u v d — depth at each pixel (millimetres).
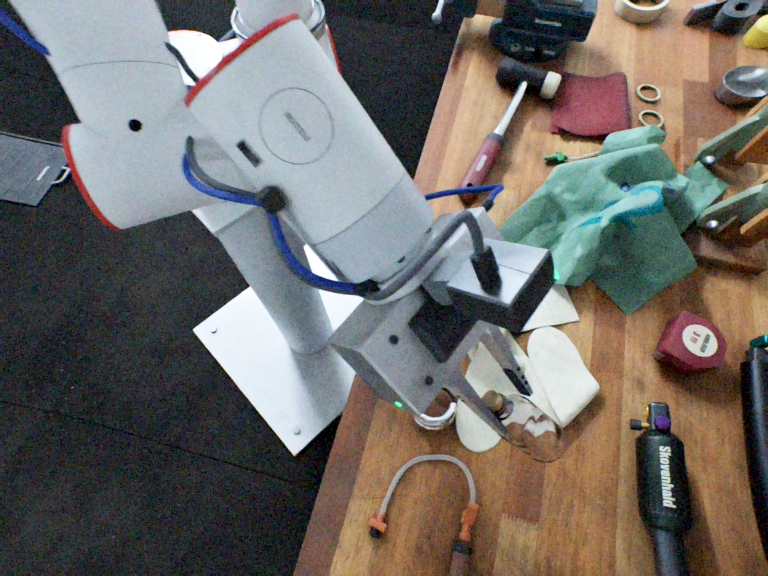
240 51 215
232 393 1402
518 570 485
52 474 1300
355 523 504
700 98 797
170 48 323
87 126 311
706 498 517
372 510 510
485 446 538
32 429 1353
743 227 600
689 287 634
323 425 1349
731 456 537
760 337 570
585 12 767
